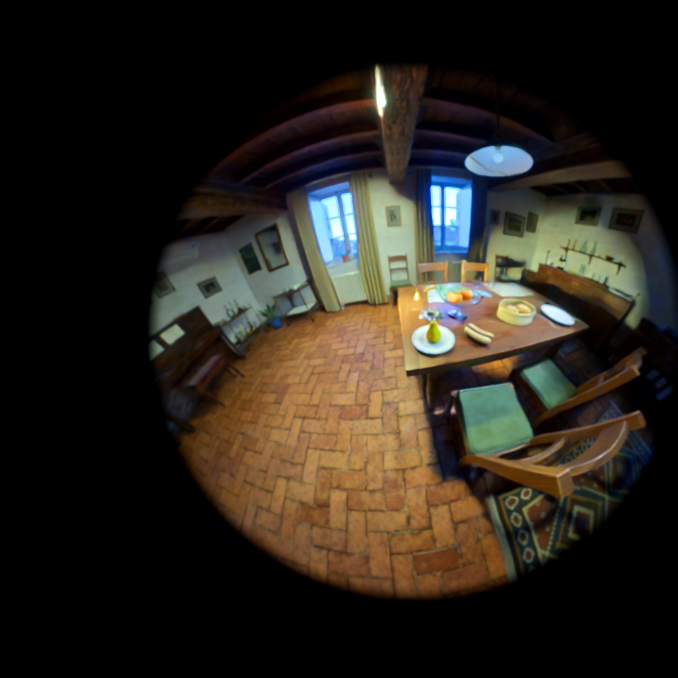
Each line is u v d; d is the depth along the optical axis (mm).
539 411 869
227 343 1258
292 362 1483
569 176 544
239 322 1696
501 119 364
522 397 1011
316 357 1563
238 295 1657
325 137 514
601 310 1114
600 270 1173
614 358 961
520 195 1688
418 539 329
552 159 522
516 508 381
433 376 638
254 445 608
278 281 2079
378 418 992
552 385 634
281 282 2111
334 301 2382
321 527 317
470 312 786
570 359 1234
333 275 2320
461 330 652
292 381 1242
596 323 1215
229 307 1458
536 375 718
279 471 524
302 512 356
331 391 1182
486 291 1060
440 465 696
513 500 425
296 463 613
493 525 340
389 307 2549
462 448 773
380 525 390
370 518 419
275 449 647
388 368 1417
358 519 404
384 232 2029
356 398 1135
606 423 156
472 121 504
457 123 558
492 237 2261
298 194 1144
